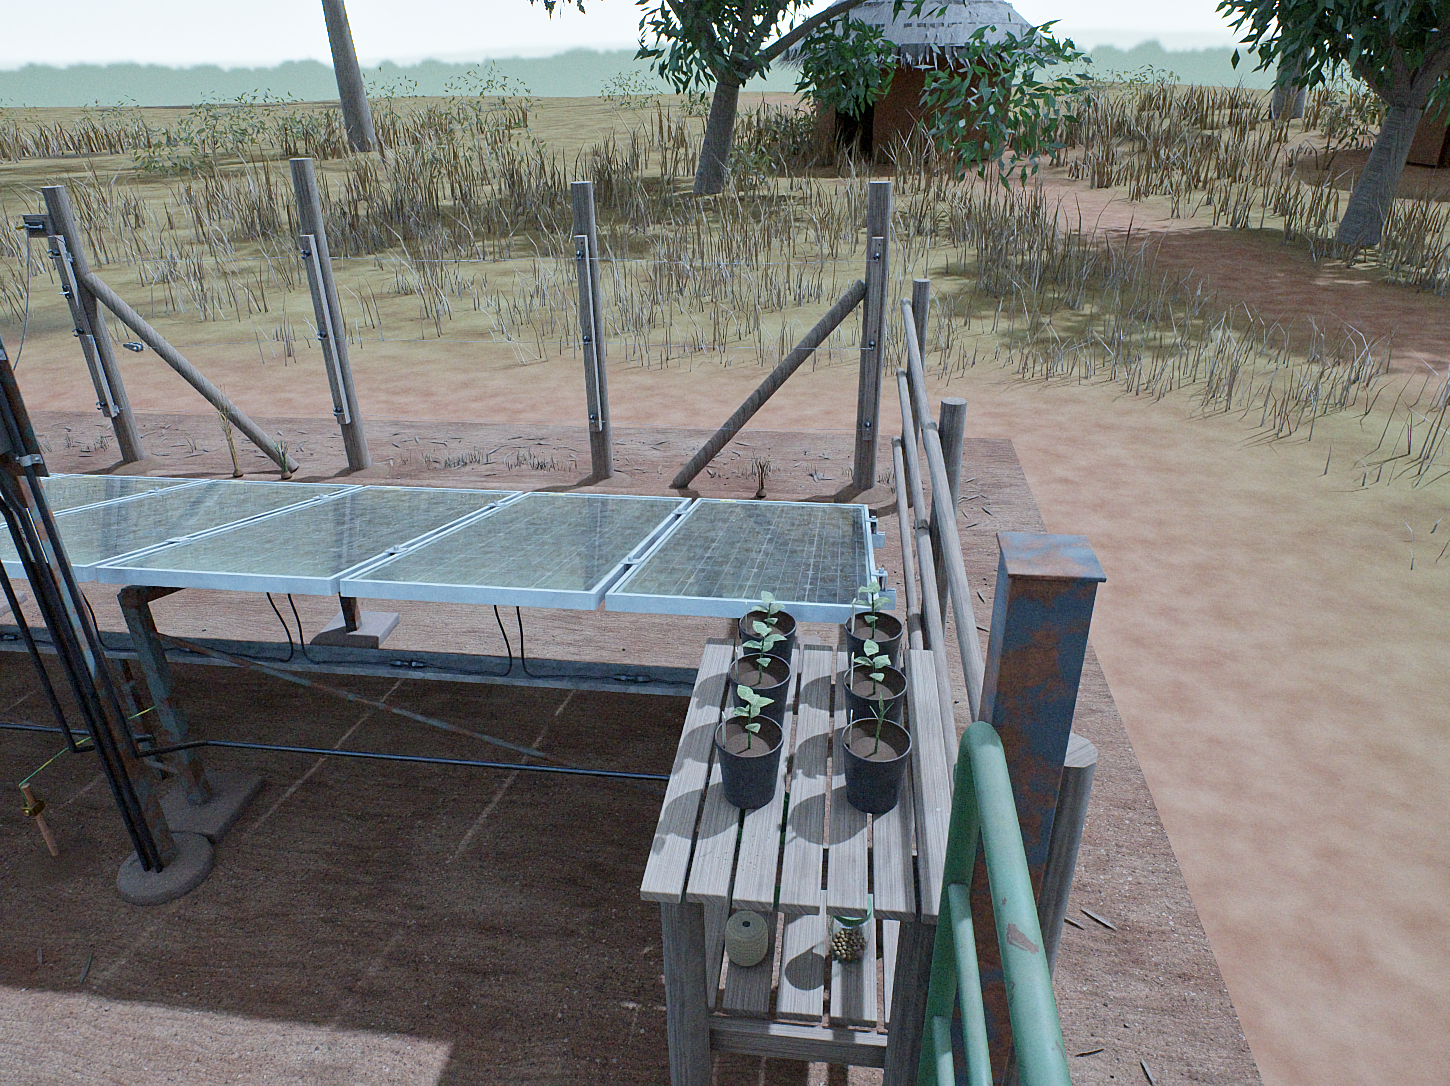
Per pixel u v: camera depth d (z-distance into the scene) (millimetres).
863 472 4178
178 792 2491
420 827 2421
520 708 2863
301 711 2863
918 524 2569
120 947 2089
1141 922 2116
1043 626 908
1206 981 1976
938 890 1291
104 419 5338
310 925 2142
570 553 2236
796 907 1277
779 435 4936
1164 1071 1800
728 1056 1845
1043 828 1018
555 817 2446
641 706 2865
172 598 3494
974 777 859
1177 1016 1905
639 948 2077
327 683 2992
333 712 2856
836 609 1826
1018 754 979
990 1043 1182
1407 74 8627
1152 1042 1854
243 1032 1902
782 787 1481
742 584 1995
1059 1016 1912
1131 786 2514
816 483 4364
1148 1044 1851
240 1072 1824
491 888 2236
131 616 2191
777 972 2016
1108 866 2267
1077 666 923
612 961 2047
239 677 3029
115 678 3033
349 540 2348
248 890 2237
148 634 2222
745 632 1681
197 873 2247
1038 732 963
